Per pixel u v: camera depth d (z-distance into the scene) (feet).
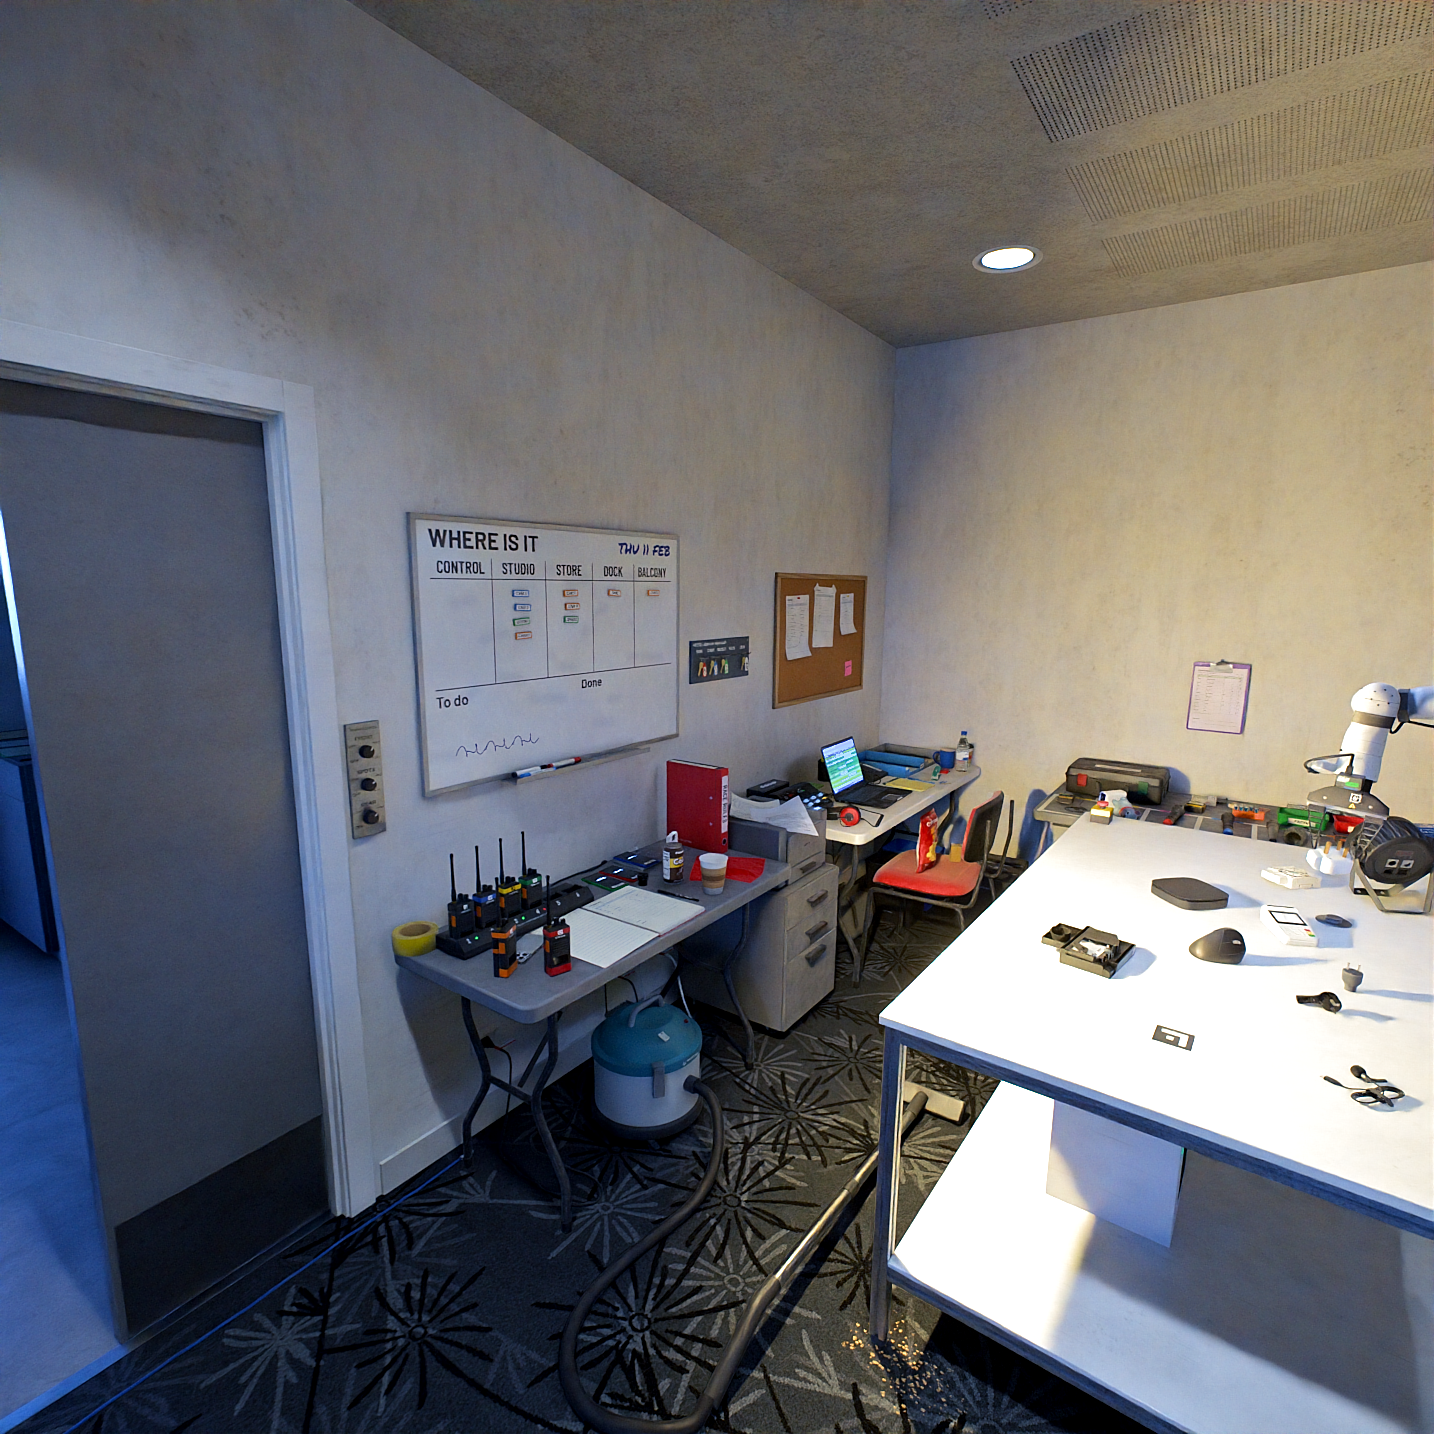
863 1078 9.048
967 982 5.873
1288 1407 4.749
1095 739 13.184
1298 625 11.418
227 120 5.305
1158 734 12.639
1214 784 12.293
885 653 15.086
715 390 9.976
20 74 4.459
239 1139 6.284
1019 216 9.022
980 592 13.918
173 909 5.710
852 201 8.725
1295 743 11.633
